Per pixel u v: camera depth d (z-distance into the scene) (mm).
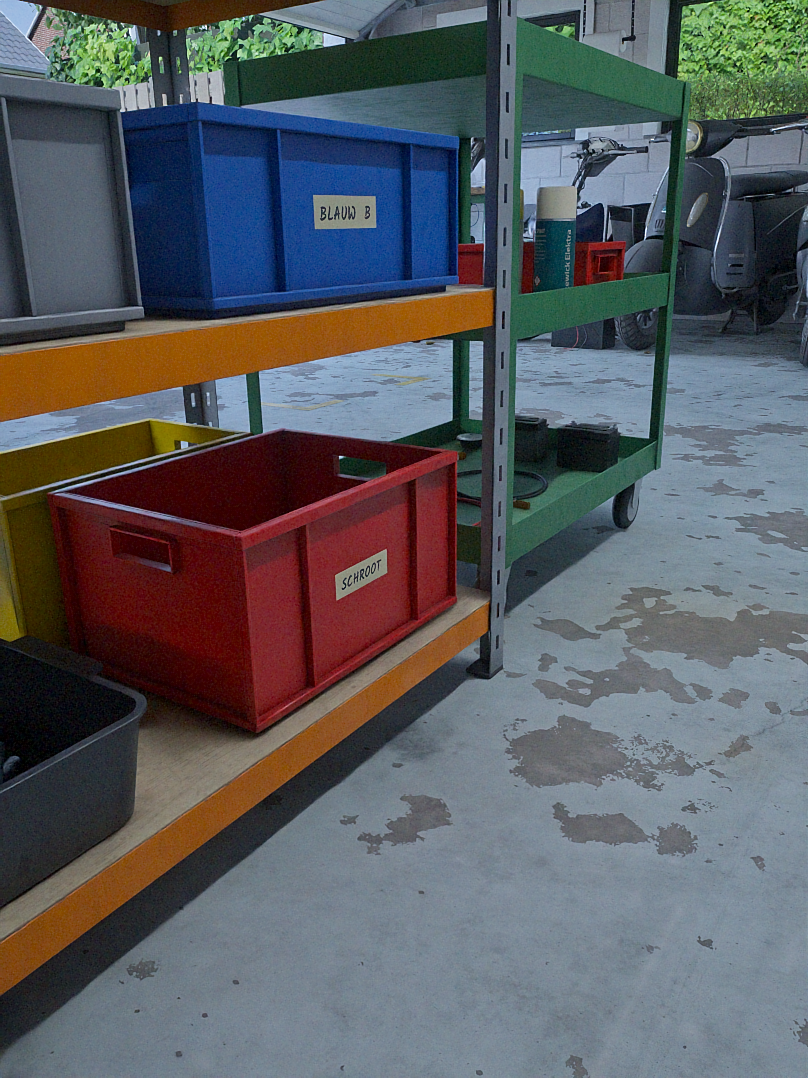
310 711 963
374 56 1227
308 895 866
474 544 1361
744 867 891
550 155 6336
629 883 873
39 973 780
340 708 976
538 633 1416
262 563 884
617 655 1338
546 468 1867
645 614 1477
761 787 1017
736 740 1111
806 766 1054
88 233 654
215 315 775
